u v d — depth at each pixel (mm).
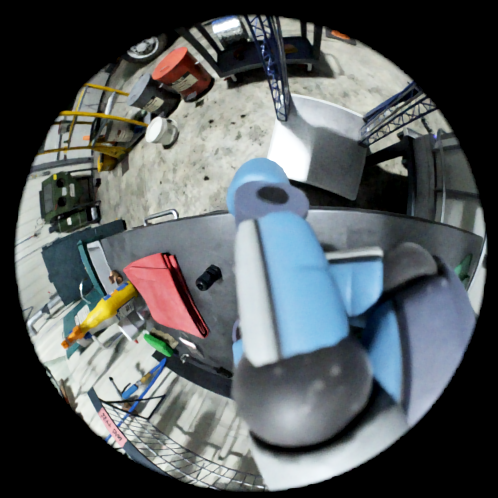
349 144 490
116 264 286
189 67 290
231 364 290
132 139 878
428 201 199
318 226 110
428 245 68
